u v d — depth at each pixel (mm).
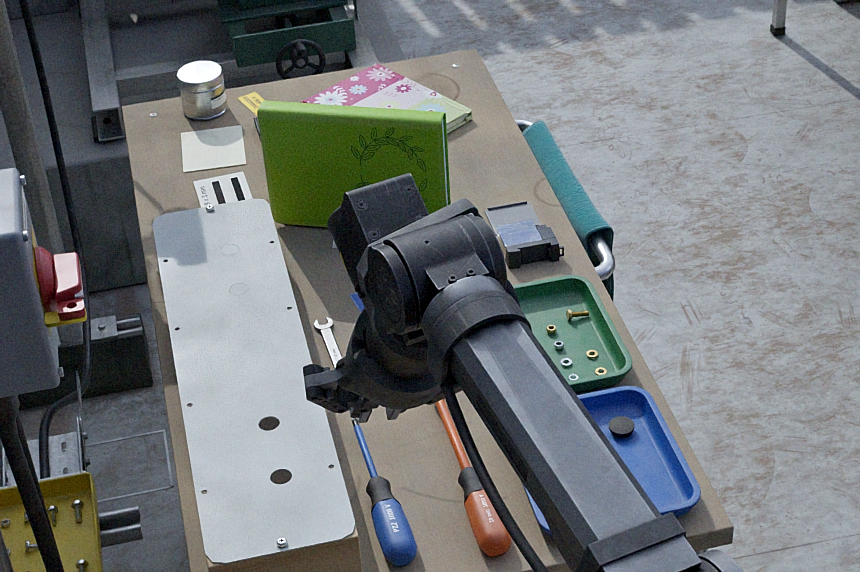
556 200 1895
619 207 3201
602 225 1941
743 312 2910
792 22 3778
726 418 2684
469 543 1457
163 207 1929
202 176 1980
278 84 2154
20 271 1153
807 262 3020
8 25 2449
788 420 2672
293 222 1875
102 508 2594
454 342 906
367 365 1065
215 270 1698
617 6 3892
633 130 3432
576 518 821
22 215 1171
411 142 1769
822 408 2691
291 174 1831
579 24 3829
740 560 2428
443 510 1493
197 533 1487
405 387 1064
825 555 2426
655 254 3068
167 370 1681
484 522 1438
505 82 3626
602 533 811
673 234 3117
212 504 1415
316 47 2930
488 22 3863
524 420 863
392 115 1760
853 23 3758
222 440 1482
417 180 1799
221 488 1431
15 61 2454
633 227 3143
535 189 1916
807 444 2623
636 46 3727
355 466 1547
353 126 1772
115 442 2721
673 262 3044
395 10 3940
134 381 2822
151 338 2945
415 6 3951
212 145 2035
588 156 3359
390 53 3149
